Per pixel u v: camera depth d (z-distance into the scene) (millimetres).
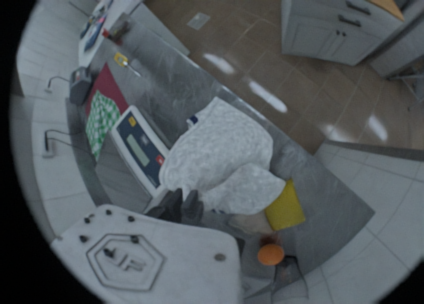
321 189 255
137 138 296
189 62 338
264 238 258
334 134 1055
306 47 1020
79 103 413
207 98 318
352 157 574
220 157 178
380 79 1011
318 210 249
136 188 243
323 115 1090
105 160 271
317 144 1071
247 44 1267
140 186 242
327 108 1090
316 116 1099
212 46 1323
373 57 941
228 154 190
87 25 587
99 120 361
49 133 205
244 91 1217
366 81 1043
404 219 110
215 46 1317
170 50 355
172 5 1540
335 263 197
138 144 290
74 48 696
